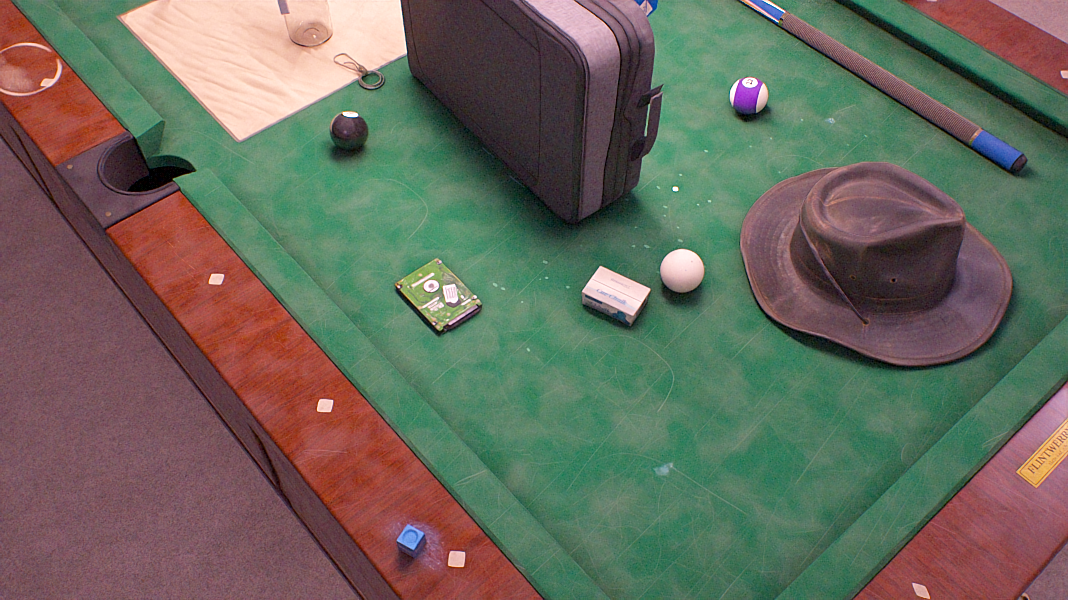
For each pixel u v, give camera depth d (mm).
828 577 1045
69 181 1376
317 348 1214
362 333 1233
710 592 1078
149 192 1362
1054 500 1098
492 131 1422
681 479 1159
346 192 1427
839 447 1185
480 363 1254
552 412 1212
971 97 1554
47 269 2318
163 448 2040
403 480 1109
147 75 1576
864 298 1270
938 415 1211
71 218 1711
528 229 1387
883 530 1076
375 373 1194
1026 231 1389
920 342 1267
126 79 1570
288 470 1170
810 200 1276
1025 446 1138
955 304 1286
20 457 2026
